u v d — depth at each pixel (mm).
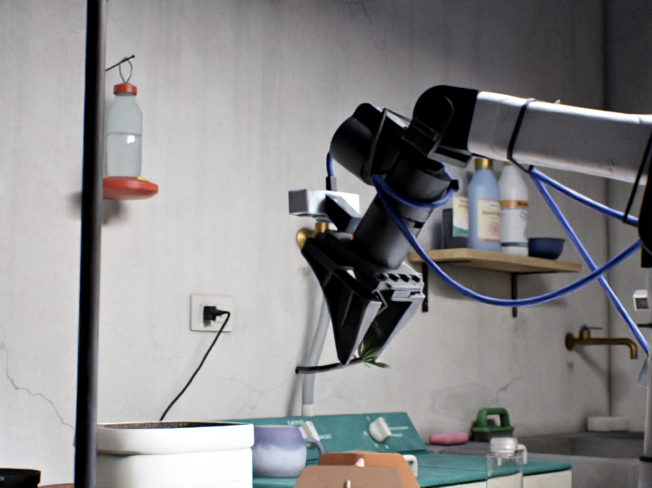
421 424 2932
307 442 2184
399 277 1183
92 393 1033
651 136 1014
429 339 2978
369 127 1199
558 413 3447
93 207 1047
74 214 2157
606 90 3784
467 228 2929
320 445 2194
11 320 2041
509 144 1103
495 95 1116
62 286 2127
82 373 1033
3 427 2017
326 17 2739
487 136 1113
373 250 1180
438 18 3089
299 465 2126
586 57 3702
